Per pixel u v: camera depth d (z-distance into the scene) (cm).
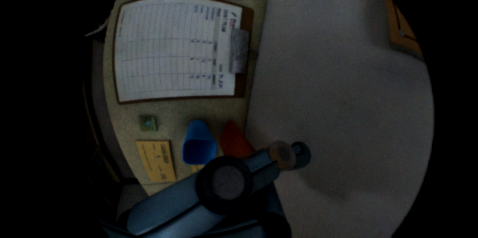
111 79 12.4
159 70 17.2
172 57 17.5
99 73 44.1
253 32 22.7
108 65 10.9
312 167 14.7
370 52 7.0
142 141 20.3
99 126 57.8
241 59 22.7
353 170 9.4
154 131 21.2
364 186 7.8
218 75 23.3
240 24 20.4
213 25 18.2
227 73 24.0
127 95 15.5
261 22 22.2
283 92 19.8
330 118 12.4
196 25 16.8
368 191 7.2
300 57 15.7
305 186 15.6
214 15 17.2
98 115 54.8
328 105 12.6
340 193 10.4
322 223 11.6
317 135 14.2
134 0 7.6
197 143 24.5
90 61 31.2
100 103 53.7
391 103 5.9
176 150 26.1
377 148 7.3
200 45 18.9
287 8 16.0
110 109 14.2
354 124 9.7
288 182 19.1
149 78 16.8
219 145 32.0
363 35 7.0
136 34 11.8
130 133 18.5
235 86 26.4
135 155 20.7
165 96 19.8
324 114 13.1
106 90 12.4
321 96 13.4
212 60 21.3
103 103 56.0
